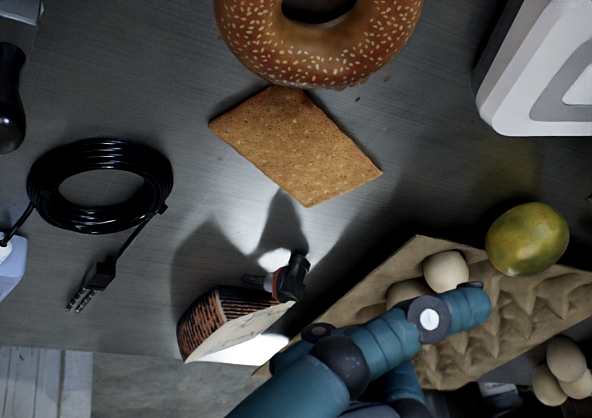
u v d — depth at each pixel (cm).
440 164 47.7
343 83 34.3
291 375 20.5
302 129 41.8
